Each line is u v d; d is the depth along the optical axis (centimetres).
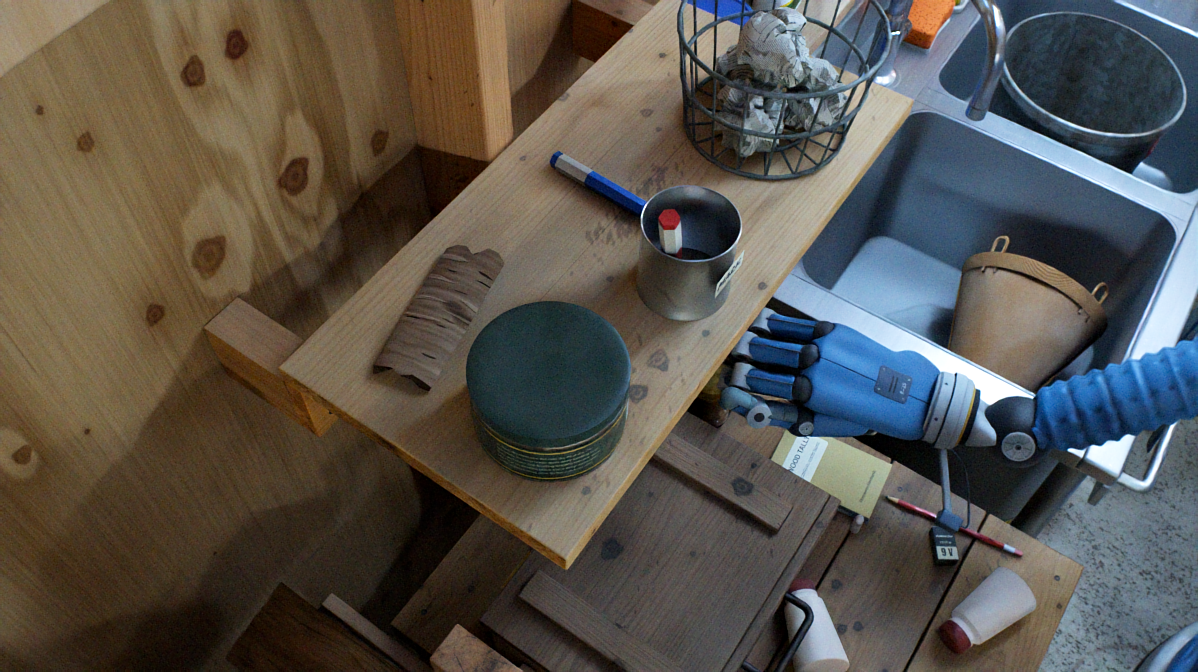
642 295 80.8
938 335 173.4
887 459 135.1
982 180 164.8
